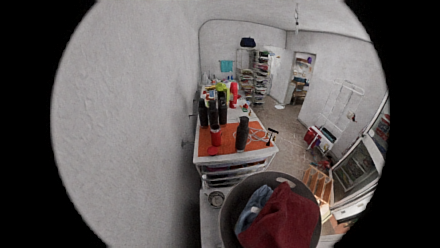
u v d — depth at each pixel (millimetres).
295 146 1836
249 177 403
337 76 1184
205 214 451
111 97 169
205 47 2501
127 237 89
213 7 1219
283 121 2619
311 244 110
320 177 1137
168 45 515
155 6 263
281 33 2297
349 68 862
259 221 198
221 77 3094
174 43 617
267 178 430
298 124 2471
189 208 621
